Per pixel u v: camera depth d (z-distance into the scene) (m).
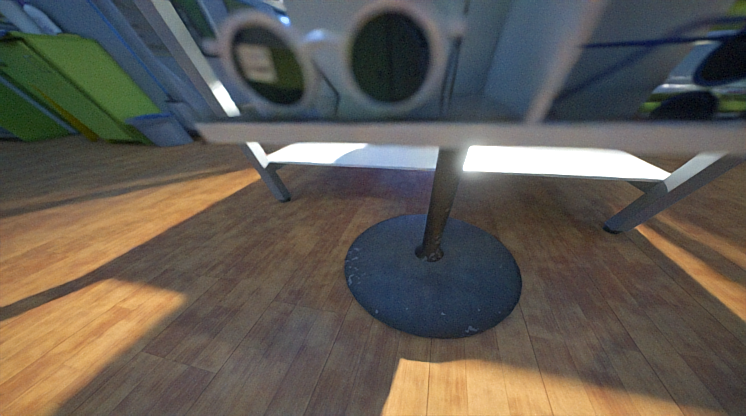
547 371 0.350
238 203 0.870
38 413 0.329
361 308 0.457
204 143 1.750
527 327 0.411
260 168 0.715
